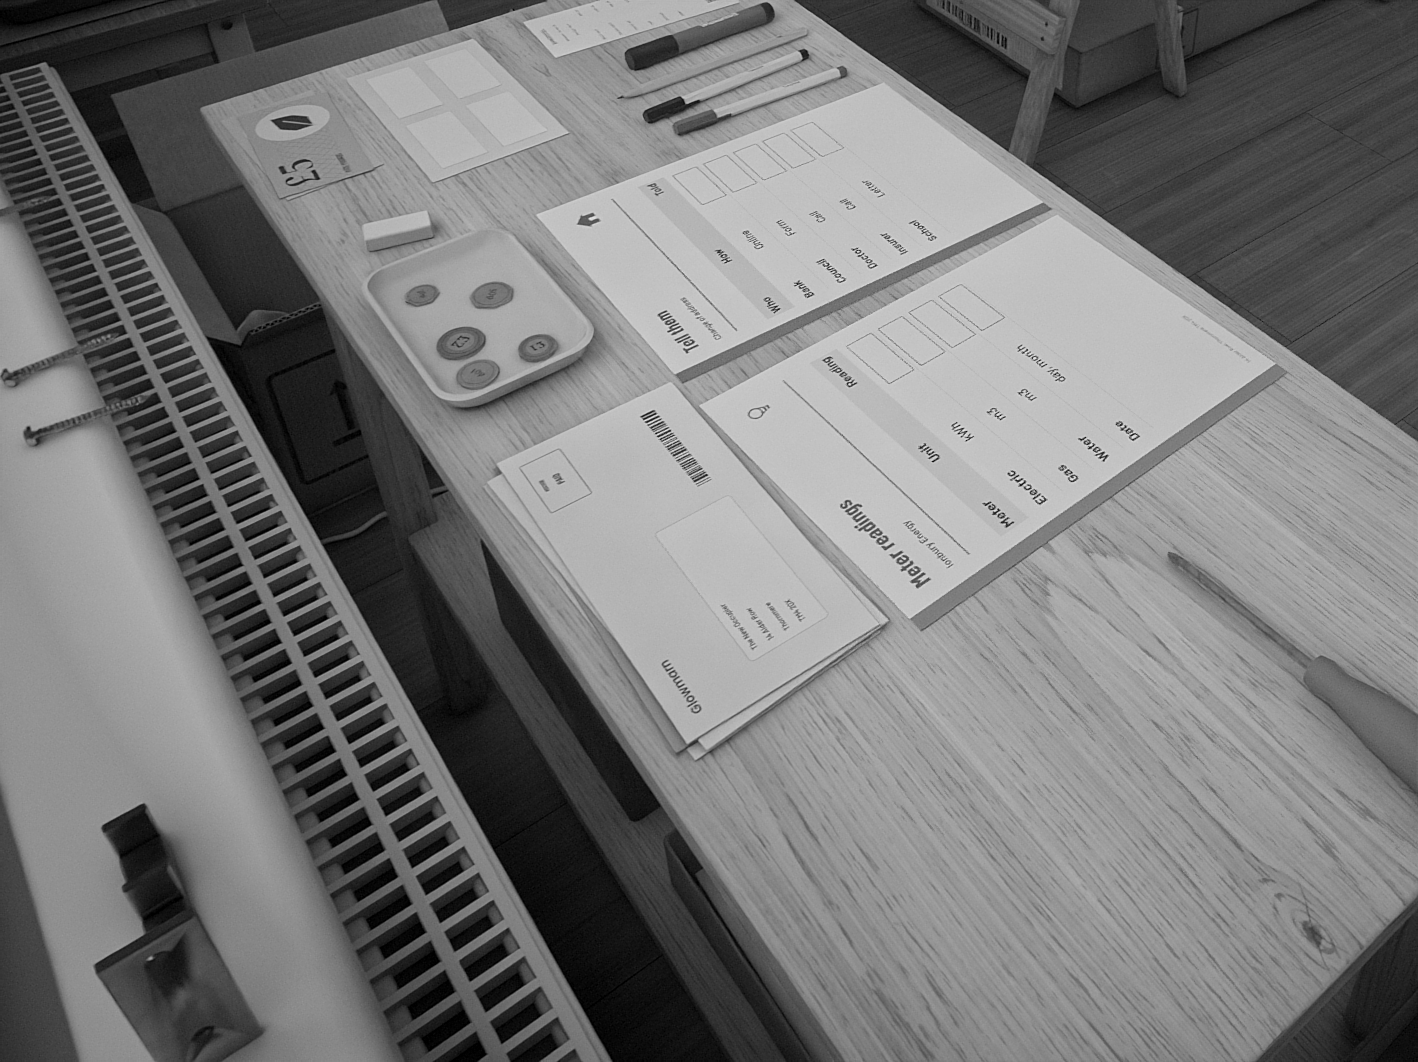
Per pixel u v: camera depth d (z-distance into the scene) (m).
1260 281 2.132
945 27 2.717
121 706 0.457
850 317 0.931
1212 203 2.287
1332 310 2.083
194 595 0.727
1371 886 0.635
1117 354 0.909
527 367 0.878
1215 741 0.690
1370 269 2.163
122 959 0.336
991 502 0.806
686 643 0.718
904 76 2.569
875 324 0.925
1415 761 0.658
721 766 0.671
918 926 0.614
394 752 0.661
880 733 0.688
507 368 0.877
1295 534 0.796
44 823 0.425
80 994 0.387
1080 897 0.626
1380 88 2.589
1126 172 2.349
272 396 1.600
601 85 1.148
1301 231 2.235
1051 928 0.615
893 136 1.101
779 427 0.848
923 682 0.711
